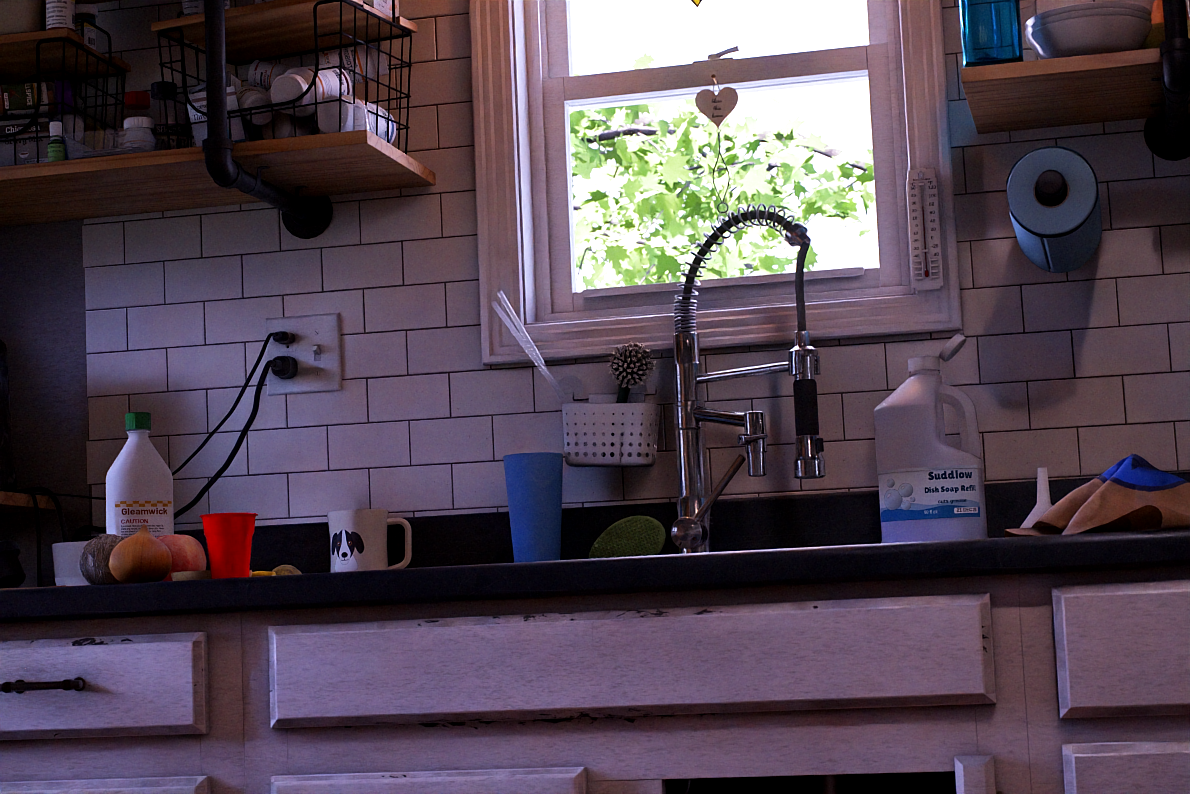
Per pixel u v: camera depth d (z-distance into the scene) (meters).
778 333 2.979
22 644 2.545
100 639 2.522
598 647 2.374
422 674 2.419
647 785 2.366
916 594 2.317
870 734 2.314
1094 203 2.620
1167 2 2.584
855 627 2.309
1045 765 2.267
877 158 3.056
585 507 3.017
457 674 2.410
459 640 2.413
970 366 2.929
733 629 2.340
